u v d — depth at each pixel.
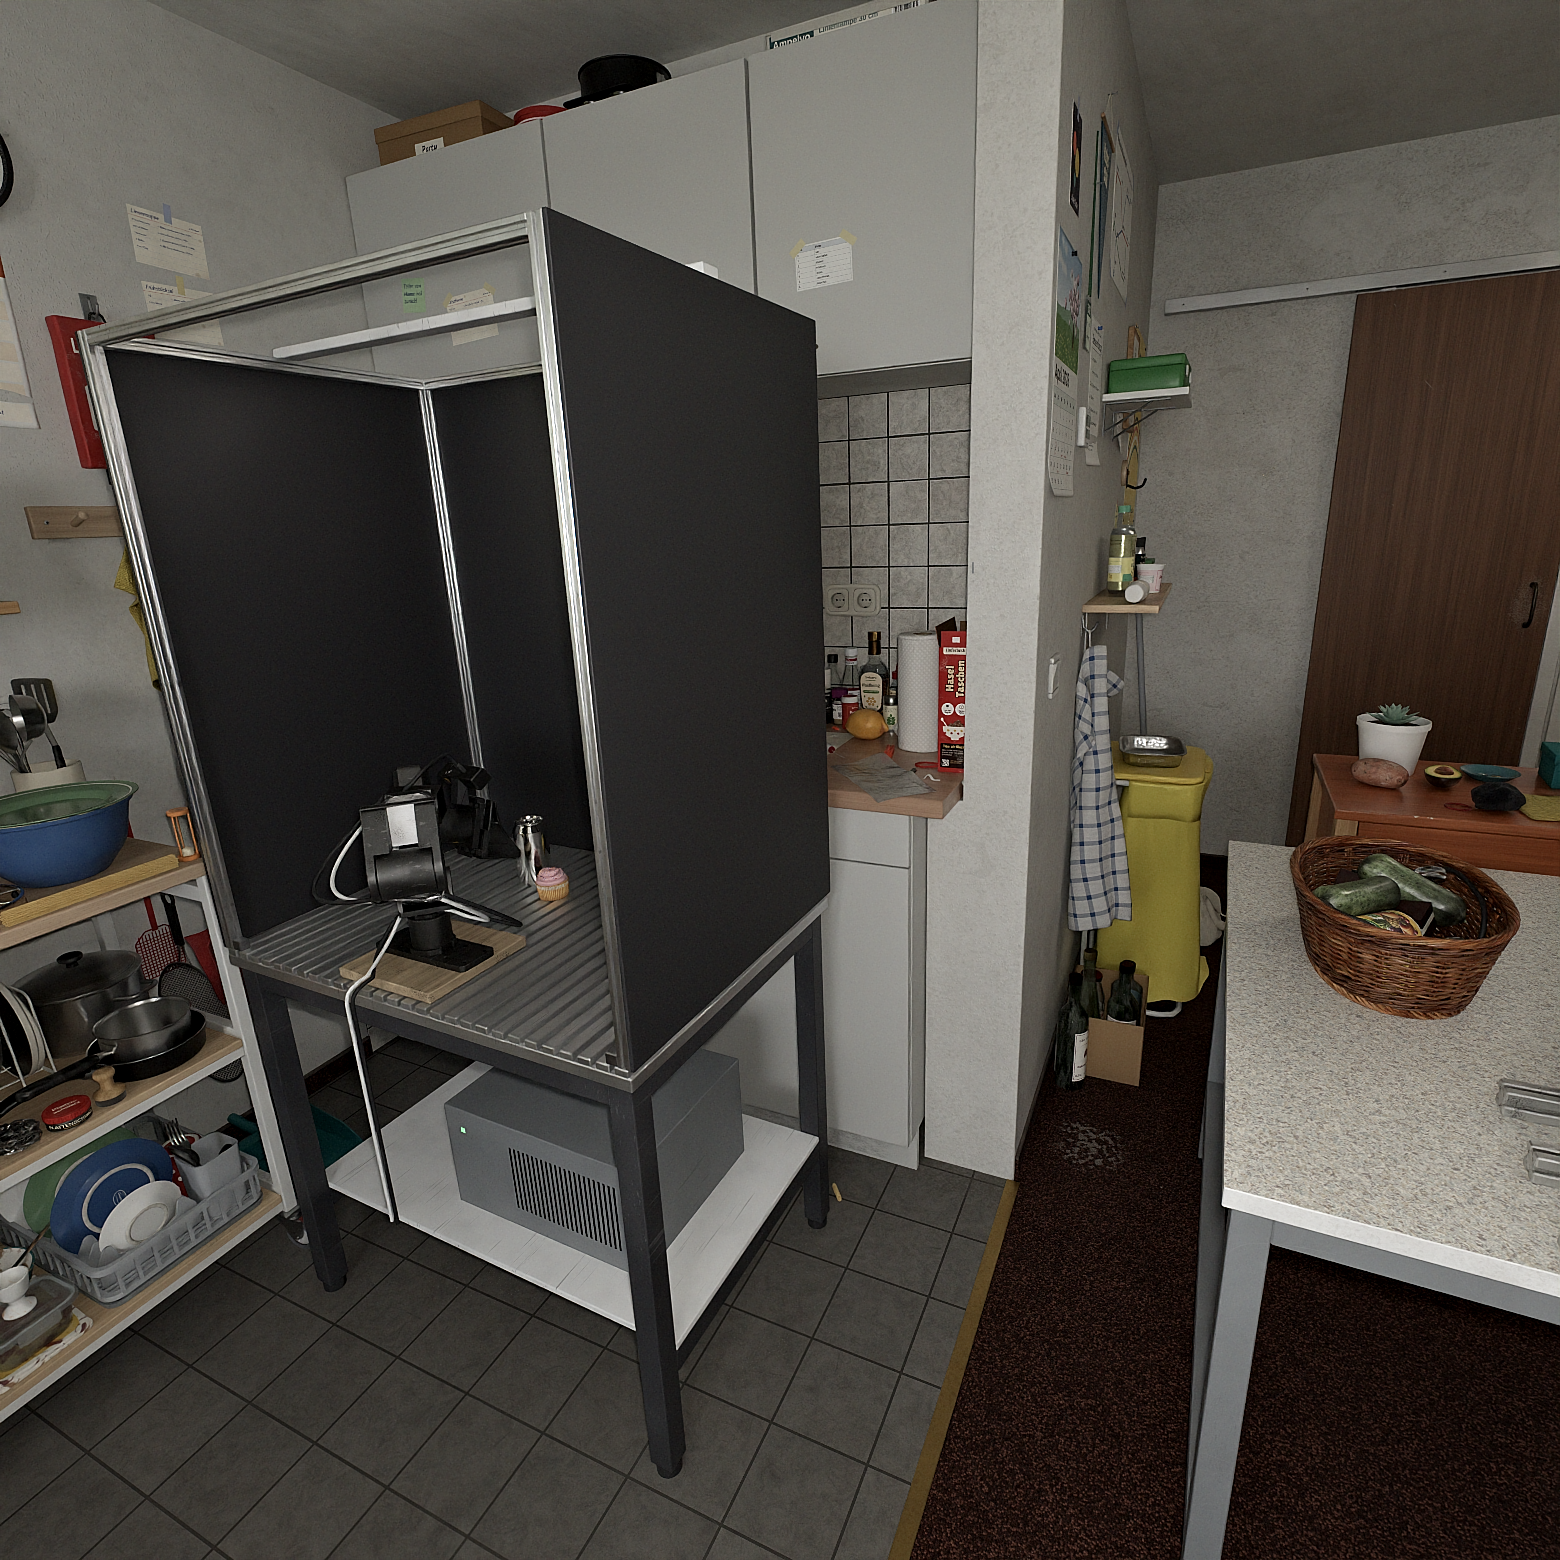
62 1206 1.499
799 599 1.367
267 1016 1.492
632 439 0.963
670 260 0.992
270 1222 1.847
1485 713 2.915
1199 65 2.142
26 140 1.567
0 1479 1.348
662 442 1.012
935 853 1.749
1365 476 2.880
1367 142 2.639
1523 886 1.479
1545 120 2.499
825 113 1.624
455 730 1.862
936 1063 1.885
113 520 1.736
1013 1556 1.200
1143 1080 2.197
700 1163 1.522
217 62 1.846
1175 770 2.322
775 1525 1.250
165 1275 1.548
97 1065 1.485
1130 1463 1.312
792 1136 1.707
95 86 1.654
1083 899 2.165
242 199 1.919
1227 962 1.273
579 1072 1.133
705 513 1.107
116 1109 1.441
